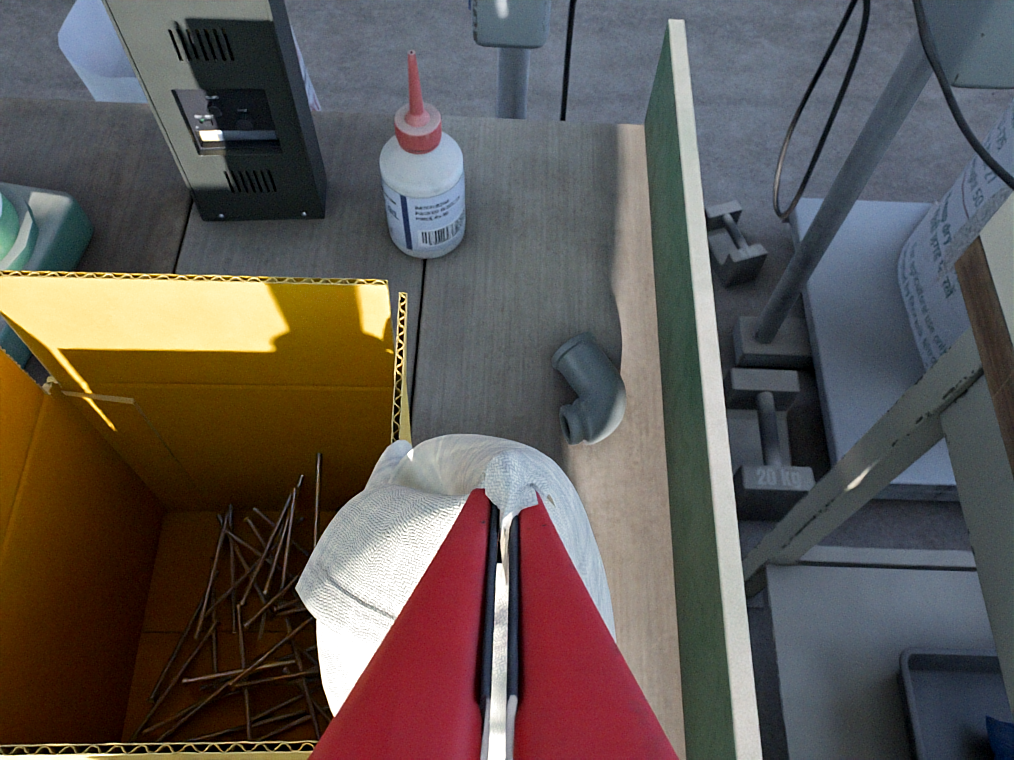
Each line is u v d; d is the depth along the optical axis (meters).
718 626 0.397
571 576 0.120
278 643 0.442
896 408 0.812
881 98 1.027
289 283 0.302
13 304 0.310
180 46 0.479
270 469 0.448
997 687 1.108
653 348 0.574
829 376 1.435
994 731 1.058
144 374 0.357
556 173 0.647
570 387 0.558
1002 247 0.600
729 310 1.626
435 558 0.124
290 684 0.446
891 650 1.130
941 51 0.858
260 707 0.450
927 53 0.811
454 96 1.880
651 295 0.595
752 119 1.874
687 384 0.482
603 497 0.522
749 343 1.509
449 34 1.976
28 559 0.343
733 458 1.417
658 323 0.578
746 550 1.397
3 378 0.325
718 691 0.393
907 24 2.043
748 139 1.844
